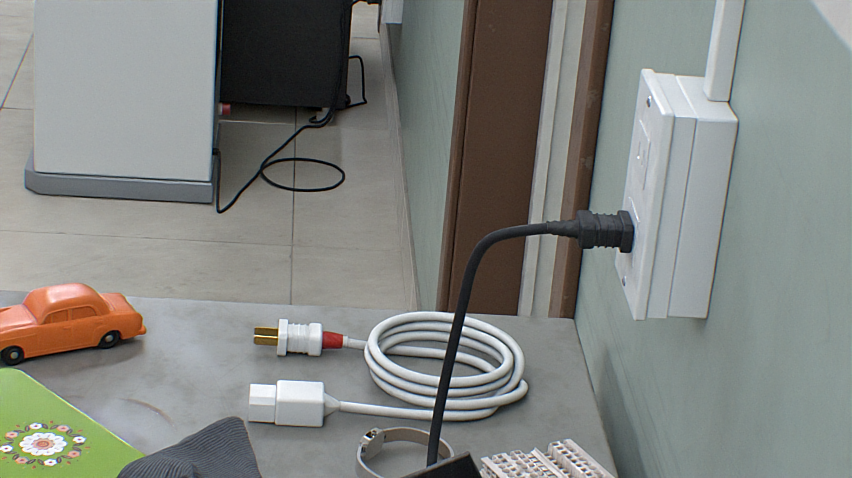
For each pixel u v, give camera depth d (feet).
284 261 10.709
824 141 2.688
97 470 3.518
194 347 4.081
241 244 10.873
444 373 3.542
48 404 3.729
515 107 7.725
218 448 3.611
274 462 3.672
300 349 4.077
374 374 3.968
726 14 3.196
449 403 3.867
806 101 2.790
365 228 11.225
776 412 2.863
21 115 12.455
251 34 12.432
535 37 7.605
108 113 11.099
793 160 2.843
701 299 3.321
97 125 11.127
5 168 11.615
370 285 10.512
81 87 11.025
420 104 10.363
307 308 4.299
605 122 4.490
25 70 13.254
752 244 3.059
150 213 11.170
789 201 2.853
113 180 11.258
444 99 8.881
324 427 3.812
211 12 10.877
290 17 12.397
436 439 3.568
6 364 3.935
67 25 10.866
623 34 4.315
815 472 2.646
